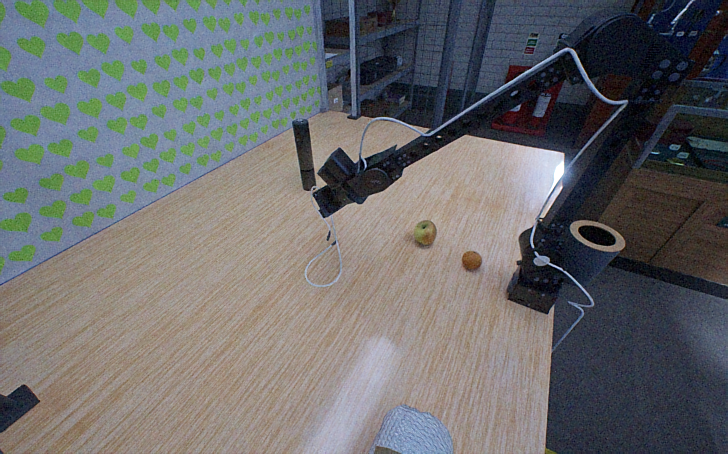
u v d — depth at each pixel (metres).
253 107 1.334
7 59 0.682
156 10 0.903
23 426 0.536
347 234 0.924
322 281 0.782
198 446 0.509
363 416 0.539
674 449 1.095
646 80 0.399
